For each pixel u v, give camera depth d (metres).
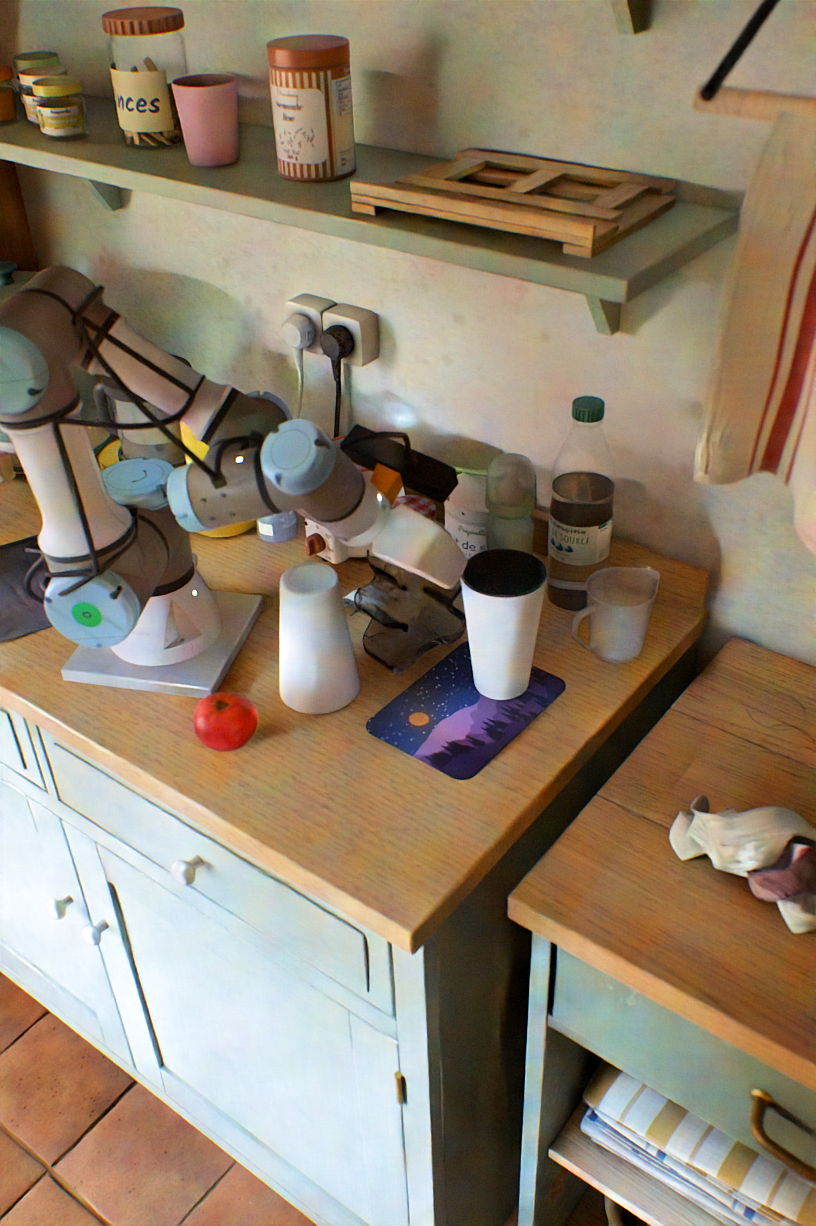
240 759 1.178
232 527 1.509
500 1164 1.472
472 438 1.485
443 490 1.120
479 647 1.199
